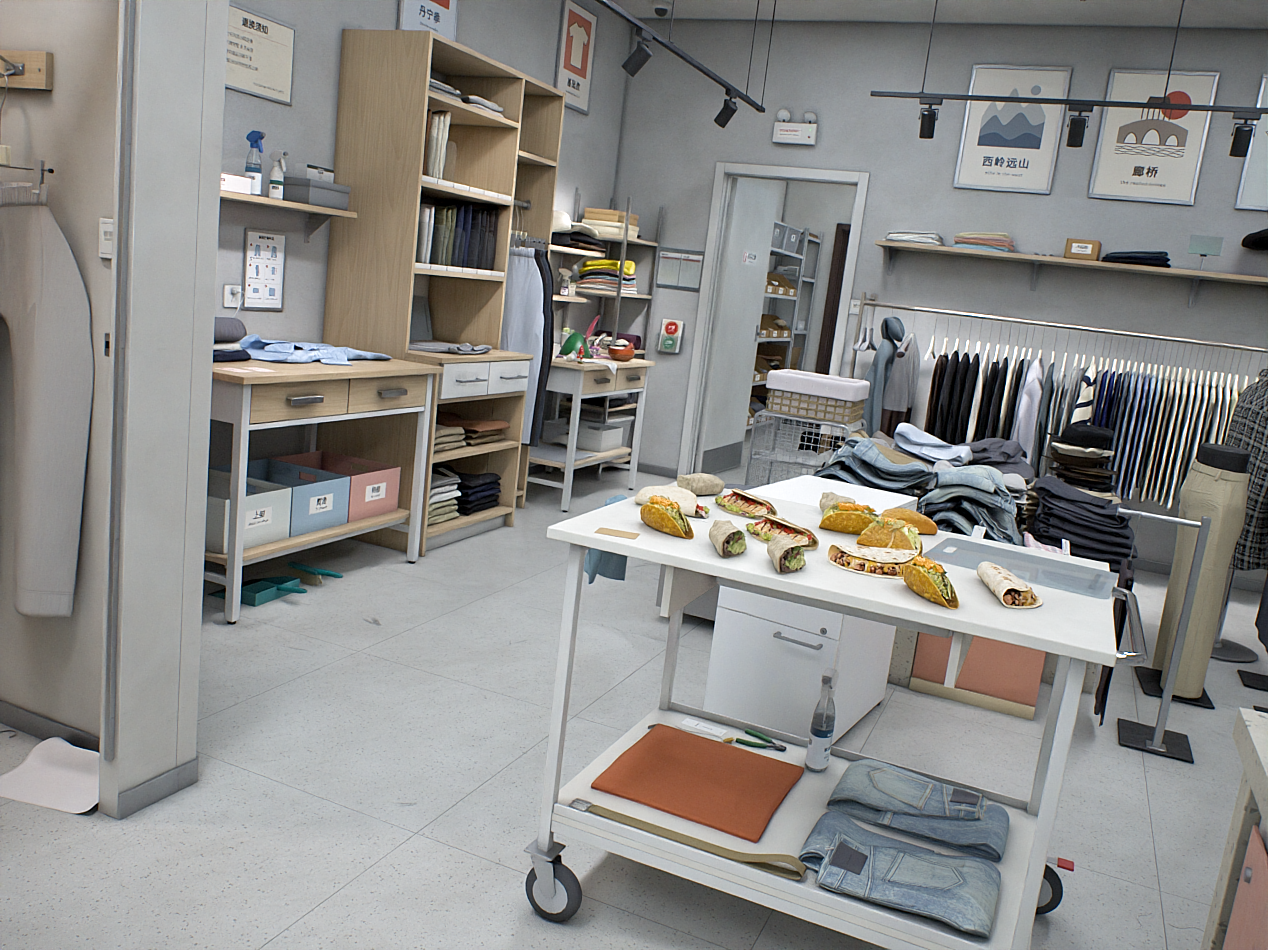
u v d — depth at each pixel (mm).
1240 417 4395
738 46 6581
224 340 3589
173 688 2355
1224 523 3695
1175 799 3009
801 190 10614
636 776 2222
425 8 4849
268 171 4146
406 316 4424
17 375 2404
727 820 2094
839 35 6327
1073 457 4686
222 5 2142
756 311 7623
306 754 2664
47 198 2278
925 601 1752
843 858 1953
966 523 3554
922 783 2313
